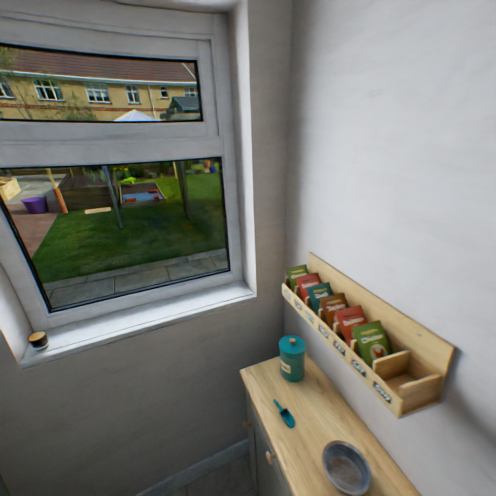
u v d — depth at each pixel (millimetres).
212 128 1217
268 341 1545
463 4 565
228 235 1432
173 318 1284
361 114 789
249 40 976
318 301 997
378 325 838
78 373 1210
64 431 1291
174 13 1033
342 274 969
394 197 738
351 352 819
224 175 1304
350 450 961
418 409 729
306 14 932
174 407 1472
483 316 618
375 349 812
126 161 1137
